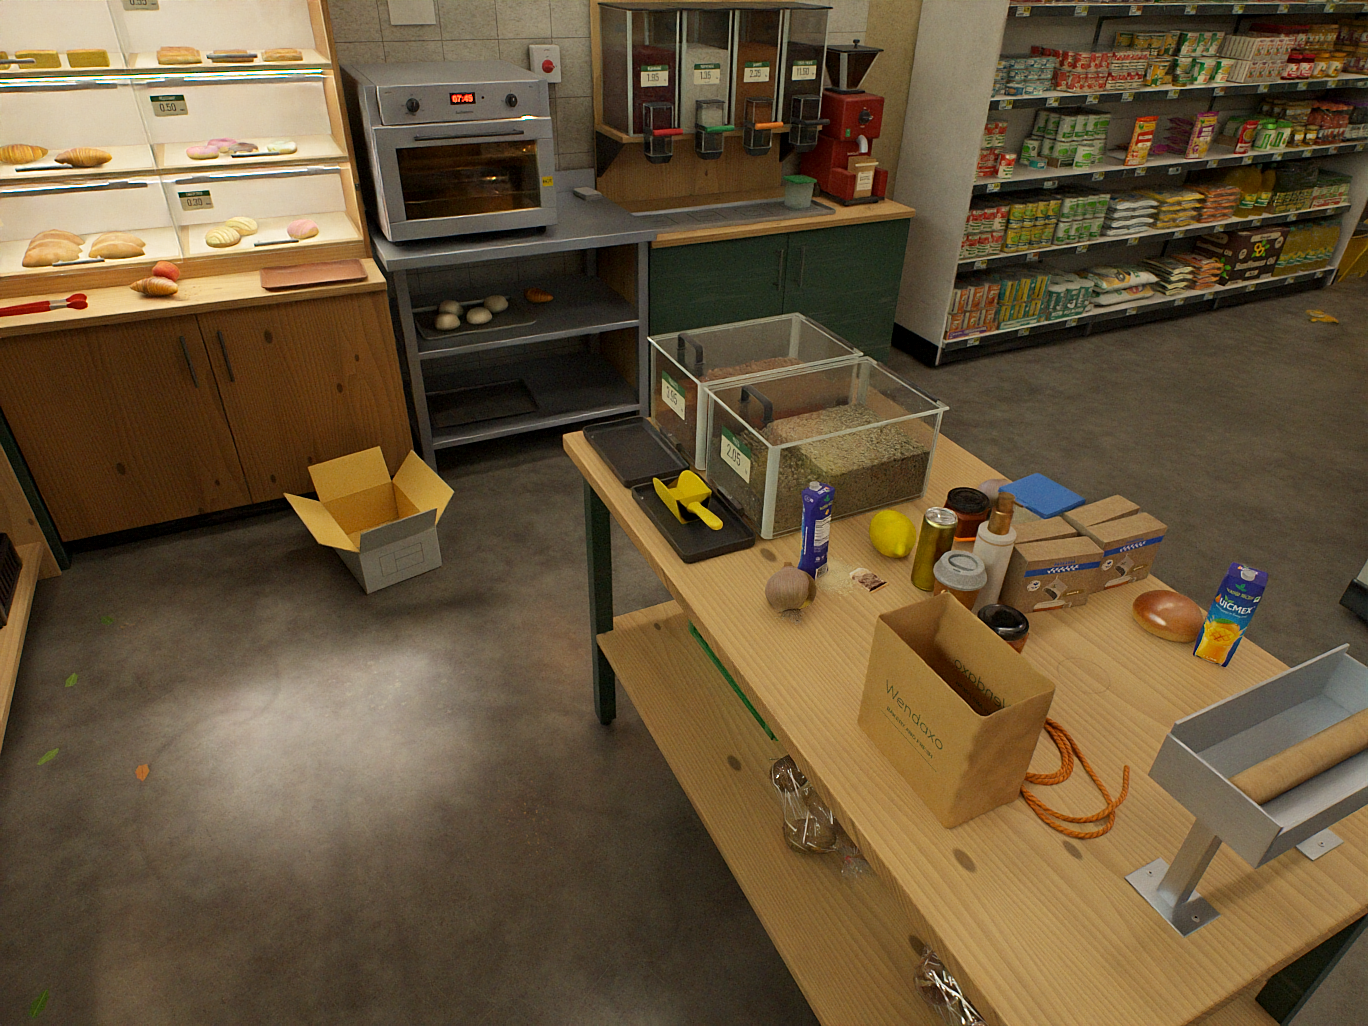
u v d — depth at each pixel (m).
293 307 2.673
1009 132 4.221
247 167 2.621
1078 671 1.273
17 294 2.531
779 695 1.219
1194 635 1.316
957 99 3.677
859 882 1.550
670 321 3.379
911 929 1.479
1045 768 1.122
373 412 2.956
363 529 2.966
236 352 2.667
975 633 1.084
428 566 2.784
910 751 1.075
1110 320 4.633
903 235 3.664
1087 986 0.888
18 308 2.399
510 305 3.330
